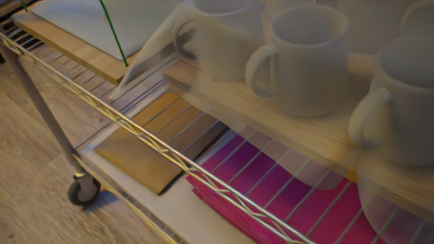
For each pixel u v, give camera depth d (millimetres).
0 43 819
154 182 922
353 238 700
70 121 1476
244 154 871
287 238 420
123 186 943
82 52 659
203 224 839
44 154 1375
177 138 1012
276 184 804
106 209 1173
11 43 772
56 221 1171
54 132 1007
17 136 1463
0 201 1257
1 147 1434
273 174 823
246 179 823
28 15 785
